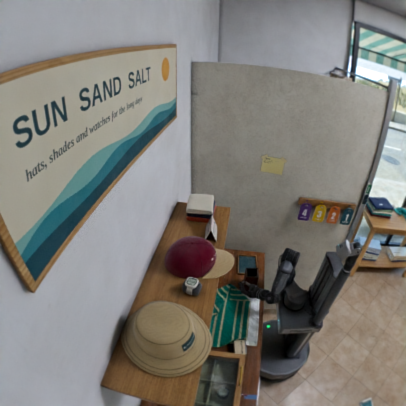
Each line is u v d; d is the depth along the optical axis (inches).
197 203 47.81
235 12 75.94
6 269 11.69
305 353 68.44
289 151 56.64
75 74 15.09
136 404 34.80
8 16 8.12
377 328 81.17
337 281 43.54
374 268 108.58
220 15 77.43
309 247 70.59
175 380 24.37
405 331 76.88
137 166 30.86
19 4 8.43
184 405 21.83
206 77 50.70
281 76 47.87
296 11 71.47
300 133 53.85
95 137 19.53
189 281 34.42
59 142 15.09
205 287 35.92
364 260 104.37
